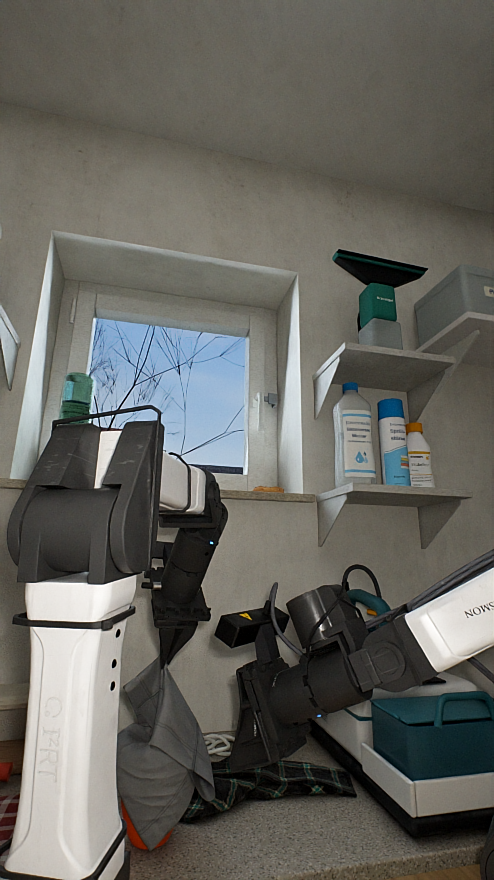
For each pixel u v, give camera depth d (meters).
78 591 0.295
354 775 0.723
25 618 0.301
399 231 1.466
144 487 0.331
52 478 0.330
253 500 1.094
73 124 1.272
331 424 1.205
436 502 1.097
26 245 1.135
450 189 1.502
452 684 0.781
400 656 0.417
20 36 1.079
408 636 0.424
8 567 0.927
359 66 1.133
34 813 0.274
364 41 1.079
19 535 0.309
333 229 1.399
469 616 0.406
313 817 0.624
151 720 0.629
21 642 0.896
